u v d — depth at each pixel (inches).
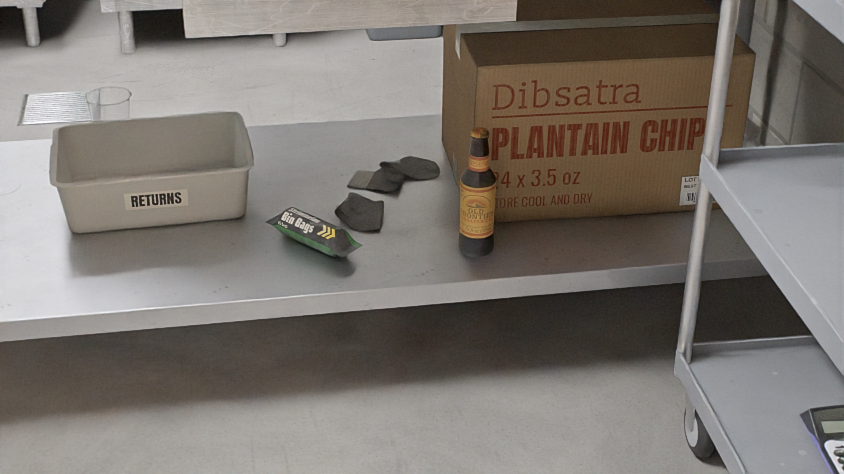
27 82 138.24
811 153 77.15
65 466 82.43
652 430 86.21
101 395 89.13
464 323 97.50
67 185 86.21
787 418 77.83
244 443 84.64
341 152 101.01
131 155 96.60
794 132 105.95
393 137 103.55
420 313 98.68
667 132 89.33
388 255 86.94
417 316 98.30
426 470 82.39
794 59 105.03
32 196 94.04
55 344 94.56
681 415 87.69
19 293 82.30
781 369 82.33
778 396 79.78
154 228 89.97
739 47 88.18
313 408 88.03
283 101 134.32
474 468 82.60
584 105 87.38
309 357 93.38
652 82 87.23
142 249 87.37
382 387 90.22
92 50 146.68
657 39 89.41
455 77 93.84
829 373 81.99
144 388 89.88
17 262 85.71
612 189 91.03
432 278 84.36
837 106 98.33
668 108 88.40
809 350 84.25
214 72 141.18
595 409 88.20
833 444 74.93
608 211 91.87
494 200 85.40
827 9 57.97
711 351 83.62
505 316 98.41
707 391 80.18
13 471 81.96
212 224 90.55
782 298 101.03
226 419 86.87
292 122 129.67
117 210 88.52
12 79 138.94
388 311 98.89
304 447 84.32
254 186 95.75
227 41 149.57
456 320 97.86
